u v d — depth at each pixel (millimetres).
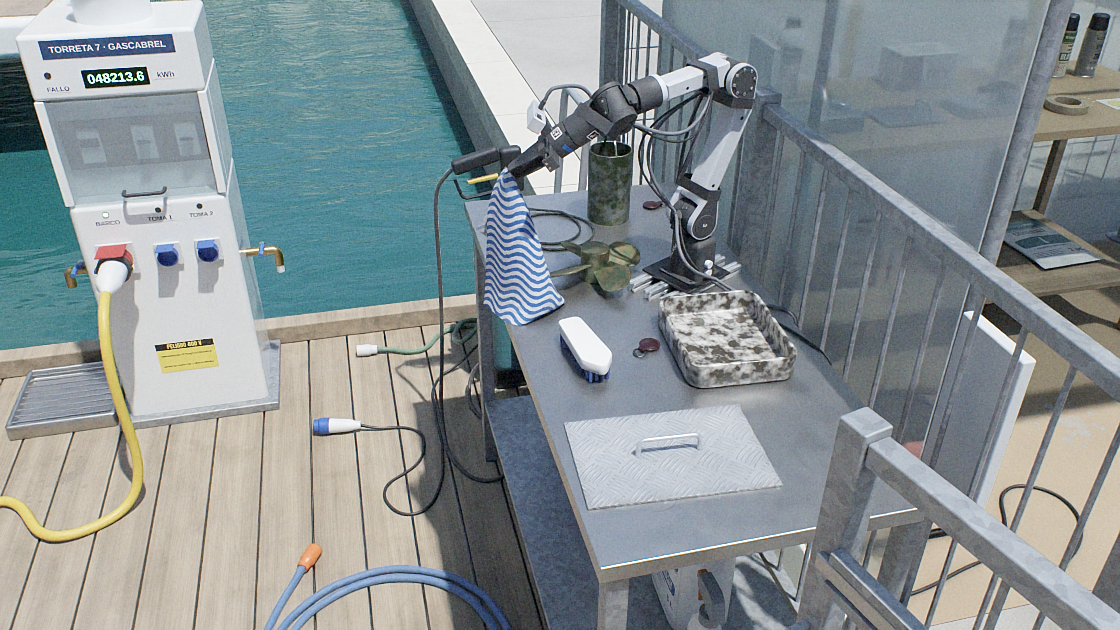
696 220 1767
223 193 2450
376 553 2307
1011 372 1250
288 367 2992
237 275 2572
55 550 2307
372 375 2957
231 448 2646
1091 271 3127
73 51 2171
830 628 1095
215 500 2464
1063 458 2631
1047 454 2646
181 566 2265
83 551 2305
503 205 1692
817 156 1667
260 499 2494
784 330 1738
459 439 2688
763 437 1467
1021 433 2726
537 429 2386
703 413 1511
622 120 1579
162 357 2645
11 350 2941
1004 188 1461
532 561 2000
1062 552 2323
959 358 1405
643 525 1300
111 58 2200
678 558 1258
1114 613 752
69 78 2200
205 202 2439
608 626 1321
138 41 2194
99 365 2924
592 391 1569
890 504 1339
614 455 1420
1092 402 2858
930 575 2255
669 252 2002
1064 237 3292
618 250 1923
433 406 2810
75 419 2681
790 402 1547
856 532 1013
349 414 2784
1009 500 2482
